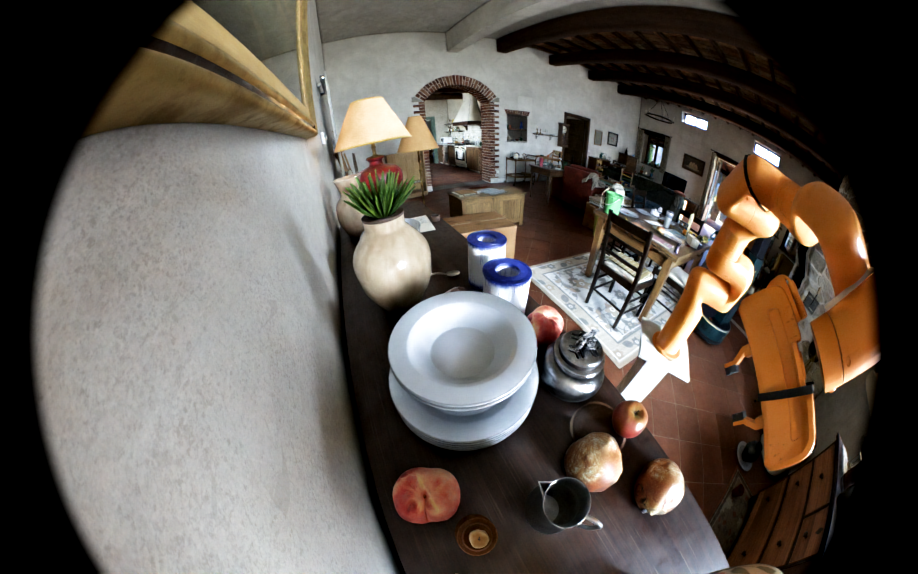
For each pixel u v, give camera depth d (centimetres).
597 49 217.4
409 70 295.6
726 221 28.6
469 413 38.1
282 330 26.2
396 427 41.5
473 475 35.1
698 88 139.5
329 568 13.6
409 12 152.5
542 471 34.4
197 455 7.5
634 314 194.7
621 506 27.7
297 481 17.3
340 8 98.0
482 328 41.5
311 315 40.4
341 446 32.9
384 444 39.2
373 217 45.5
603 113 468.0
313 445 24.0
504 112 422.9
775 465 6.7
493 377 31.9
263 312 22.0
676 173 491.2
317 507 18.2
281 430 18.6
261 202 24.5
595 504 29.0
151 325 6.2
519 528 28.5
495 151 492.3
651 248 152.5
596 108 452.5
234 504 8.6
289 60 24.1
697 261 177.6
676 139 415.3
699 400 126.0
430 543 27.8
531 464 35.4
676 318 54.9
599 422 38.8
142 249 5.2
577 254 274.4
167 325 7.6
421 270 52.3
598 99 429.4
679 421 119.7
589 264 228.1
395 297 53.4
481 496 32.6
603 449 29.7
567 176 364.0
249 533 8.3
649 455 32.5
